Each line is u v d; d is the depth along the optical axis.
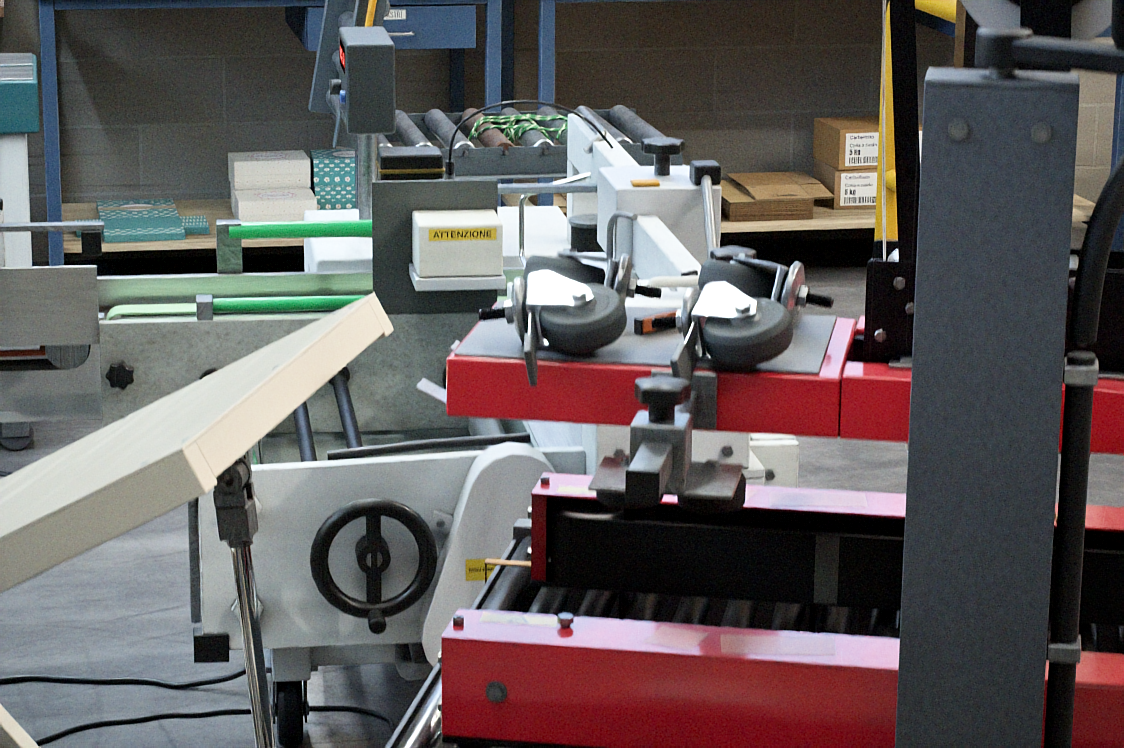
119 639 4.845
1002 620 2.038
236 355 4.013
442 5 7.245
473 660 2.348
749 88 8.196
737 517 2.790
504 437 3.542
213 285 4.199
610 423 2.416
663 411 2.233
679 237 3.849
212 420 2.352
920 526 2.031
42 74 7.077
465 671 2.352
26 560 2.318
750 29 8.149
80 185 7.879
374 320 2.792
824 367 2.404
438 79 8.004
